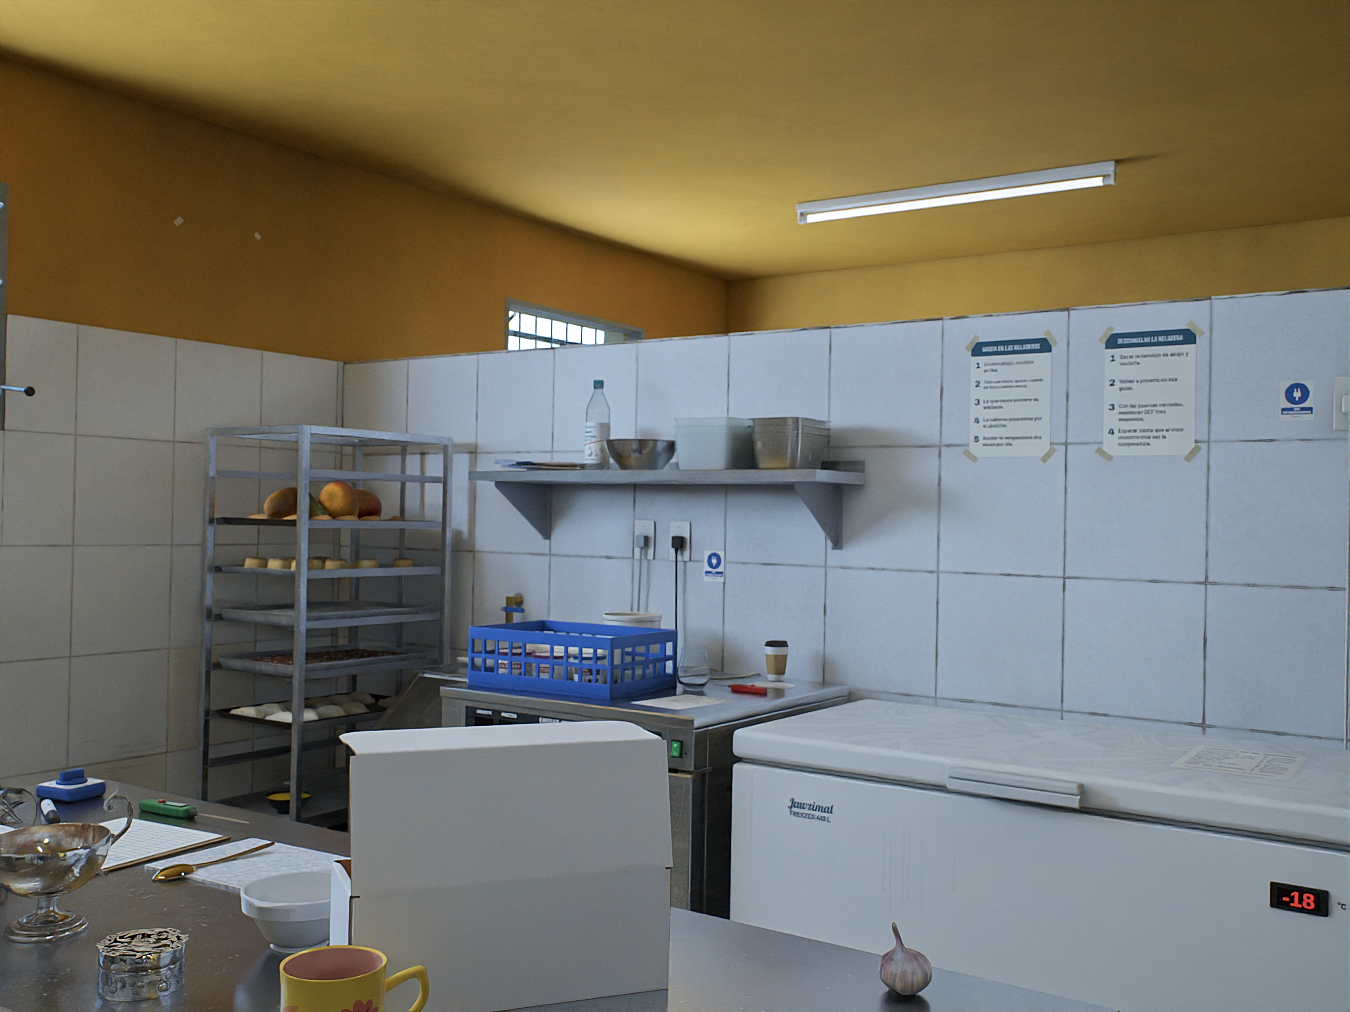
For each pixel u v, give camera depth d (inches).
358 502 167.97
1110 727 117.93
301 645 148.75
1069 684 125.46
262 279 173.74
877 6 124.87
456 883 48.73
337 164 184.10
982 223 214.08
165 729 162.29
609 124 163.97
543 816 50.45
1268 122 158.48
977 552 130.96
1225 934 89.80
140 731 159.46
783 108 156.22
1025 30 130.28
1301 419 114.34
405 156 180.73
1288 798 88.63
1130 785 93.50
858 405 138.81
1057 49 135.32
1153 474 121.37
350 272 186.27
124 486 157.26
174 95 156.39
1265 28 128.86
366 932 47.46
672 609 152.03
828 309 256.93
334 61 143.24
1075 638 125.21
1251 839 89.13
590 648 122.44
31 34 137.39
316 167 181.03
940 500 133.31
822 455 137.20
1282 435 115.20
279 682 176.57
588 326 244.95
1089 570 124.57
